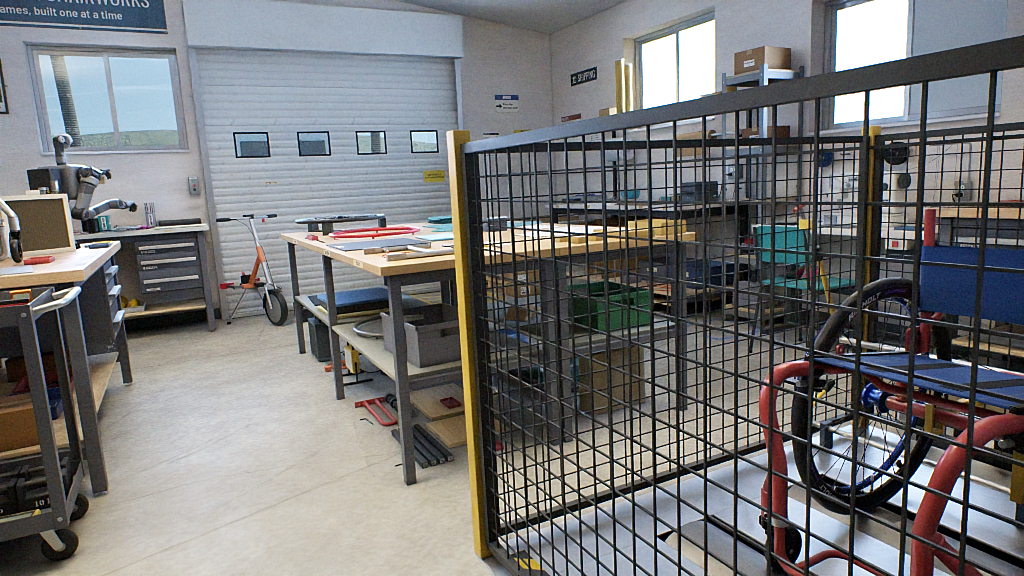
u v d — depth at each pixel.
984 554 1.418
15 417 2.432
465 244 1.394
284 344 4.900
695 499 1.733
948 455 0.963
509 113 7.222
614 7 6.268
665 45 5.959
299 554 2.045
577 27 6.852
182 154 5.772
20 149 5.231
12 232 2.784
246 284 5.773
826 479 1.873
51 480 1.991
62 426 2.672
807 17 4.441
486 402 1.431
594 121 0.920
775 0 4.651
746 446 1.918
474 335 1.406
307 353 4.590
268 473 2.651
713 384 3.467
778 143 1.815
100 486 2.511
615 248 2.765
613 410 3.159
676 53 5.790
